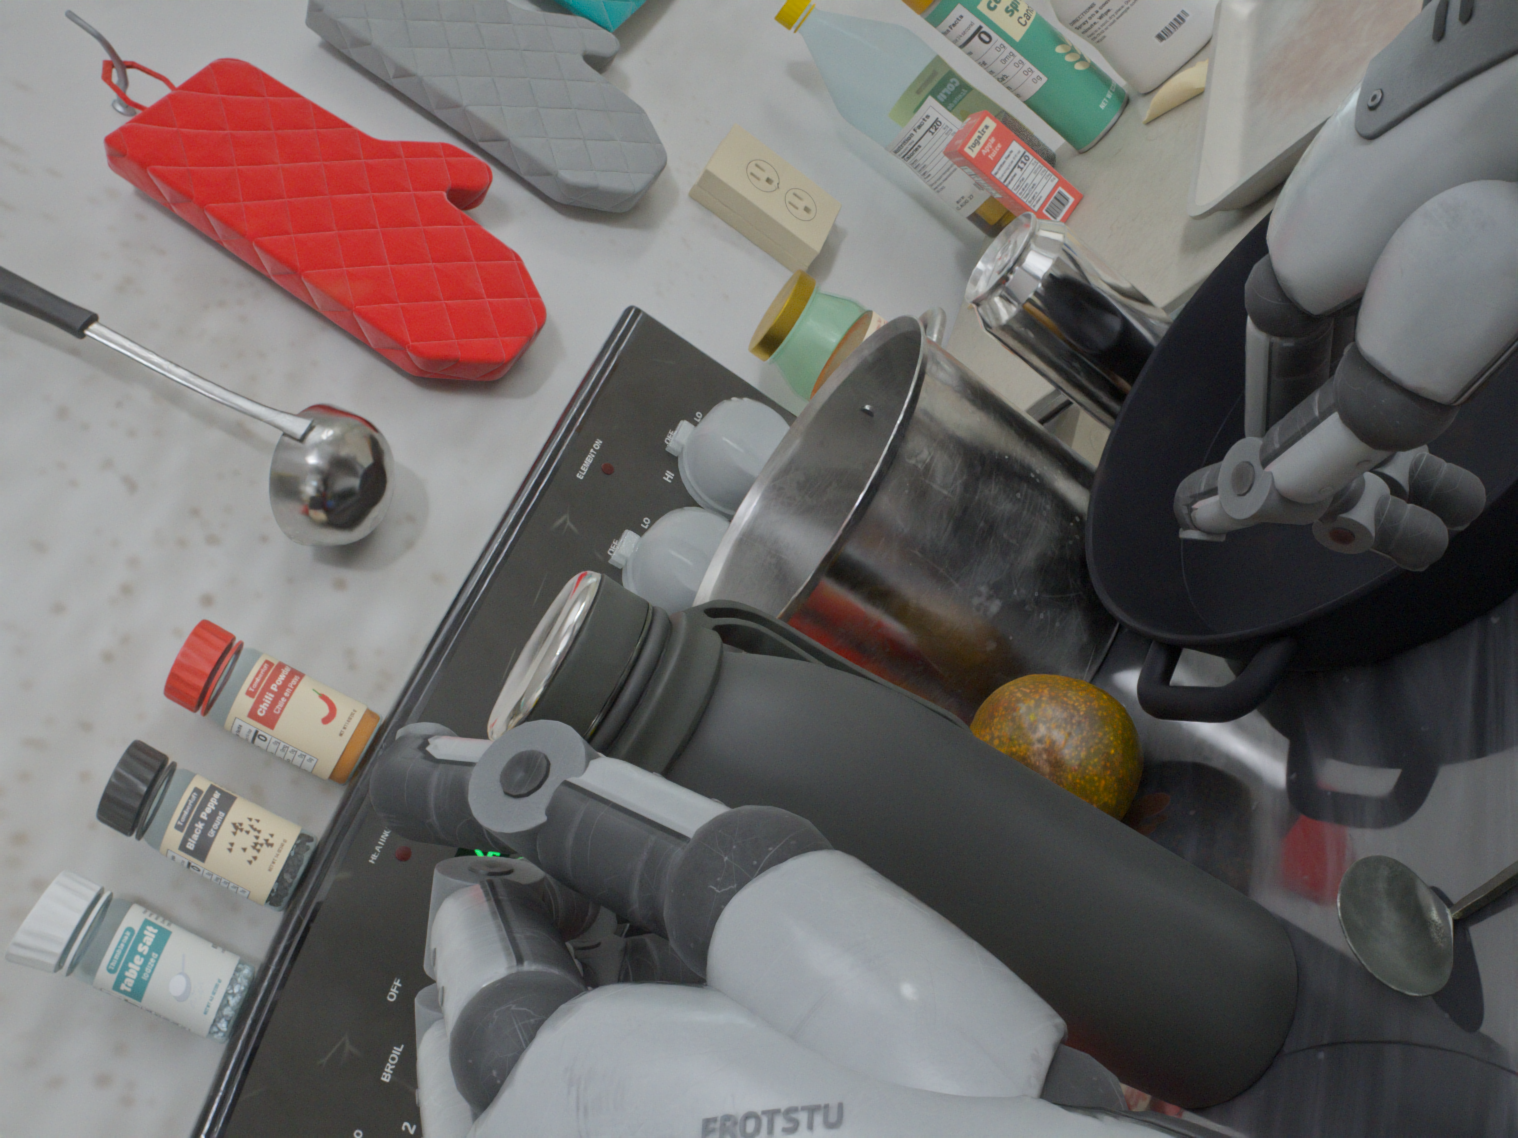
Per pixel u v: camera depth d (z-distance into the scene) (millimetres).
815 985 89
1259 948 324
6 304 521
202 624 524
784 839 106
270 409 570
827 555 446
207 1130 449
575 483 662
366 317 648
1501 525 304
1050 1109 82
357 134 674
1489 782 311
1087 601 501
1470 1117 264
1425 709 344
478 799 116
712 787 253
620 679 242
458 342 680
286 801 584
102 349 580
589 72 808
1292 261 159
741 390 760
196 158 601
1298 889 350
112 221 602
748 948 95
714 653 259
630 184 800
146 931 464
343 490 586
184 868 540
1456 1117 267
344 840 528
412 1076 513
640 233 846
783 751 255
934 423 469
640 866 108
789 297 776
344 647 627
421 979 530
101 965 447
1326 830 352
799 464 643
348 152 667
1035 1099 83
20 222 575
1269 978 322
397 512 670
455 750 123
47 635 525
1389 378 150
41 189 586
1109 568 464
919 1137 79
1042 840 285
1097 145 929
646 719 243
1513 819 298
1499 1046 268
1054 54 884
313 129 655
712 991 95
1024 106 1223
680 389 729
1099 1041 304
